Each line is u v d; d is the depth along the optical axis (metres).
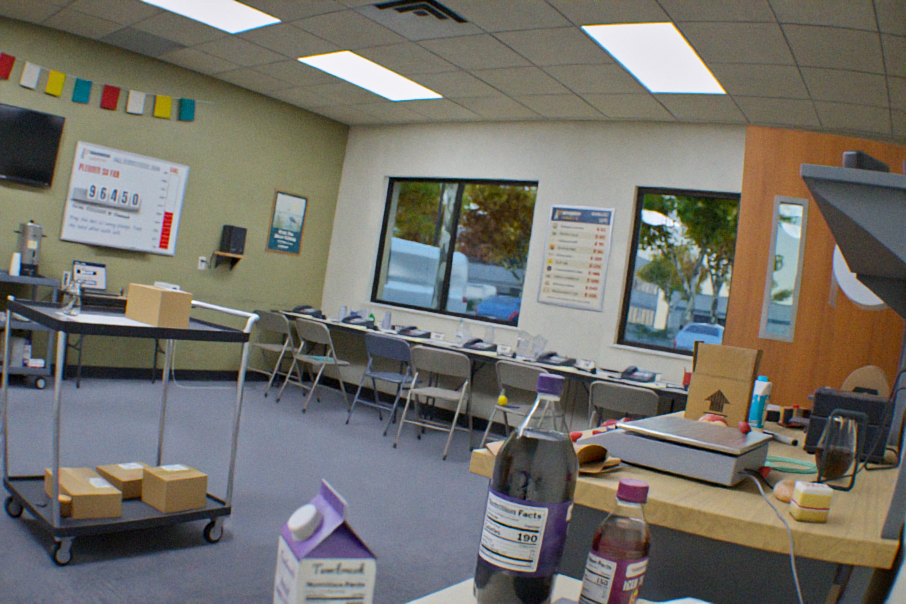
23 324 4.445
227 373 6.713
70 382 5.148
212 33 4.843
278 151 6.890
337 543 0.571
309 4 4.131
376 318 7.150
